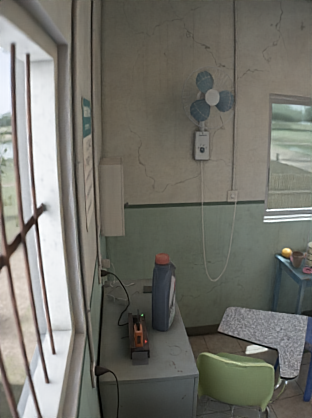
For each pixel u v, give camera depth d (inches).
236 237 108.11
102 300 76.04
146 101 94.66
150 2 87.91
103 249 90.10
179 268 108.08
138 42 90.36
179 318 65.08
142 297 73.06
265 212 110.58
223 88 88.82
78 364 33.85
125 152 97.34
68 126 33.60
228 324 74.56
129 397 49.33
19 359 99.29
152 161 98.95
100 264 67.40
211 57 93.81
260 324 73.79
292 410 78.67
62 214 34.98
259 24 92.91
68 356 33.03
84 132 47.28
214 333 116.04
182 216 104.07
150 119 96.01
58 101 32.86
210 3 89.86
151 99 94.69
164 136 97.67
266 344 66.53
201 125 87.46
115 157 91.67
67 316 36.64
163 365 51.78
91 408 39.29
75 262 37.10
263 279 113.33
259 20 92.61
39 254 29.82
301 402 80.99
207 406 83.25
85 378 36.57
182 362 52.43
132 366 51.49
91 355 42.63
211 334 115.72
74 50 33.70
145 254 105.48
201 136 97.03
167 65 92.92
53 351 32.41
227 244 108.27
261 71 96.47
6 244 20.47
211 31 91.95
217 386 62.33
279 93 98.74
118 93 93.13
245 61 95.21
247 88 97.23
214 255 108.59
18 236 24.54
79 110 42.13
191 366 51.42
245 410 80.79
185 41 91.84
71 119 34.94
